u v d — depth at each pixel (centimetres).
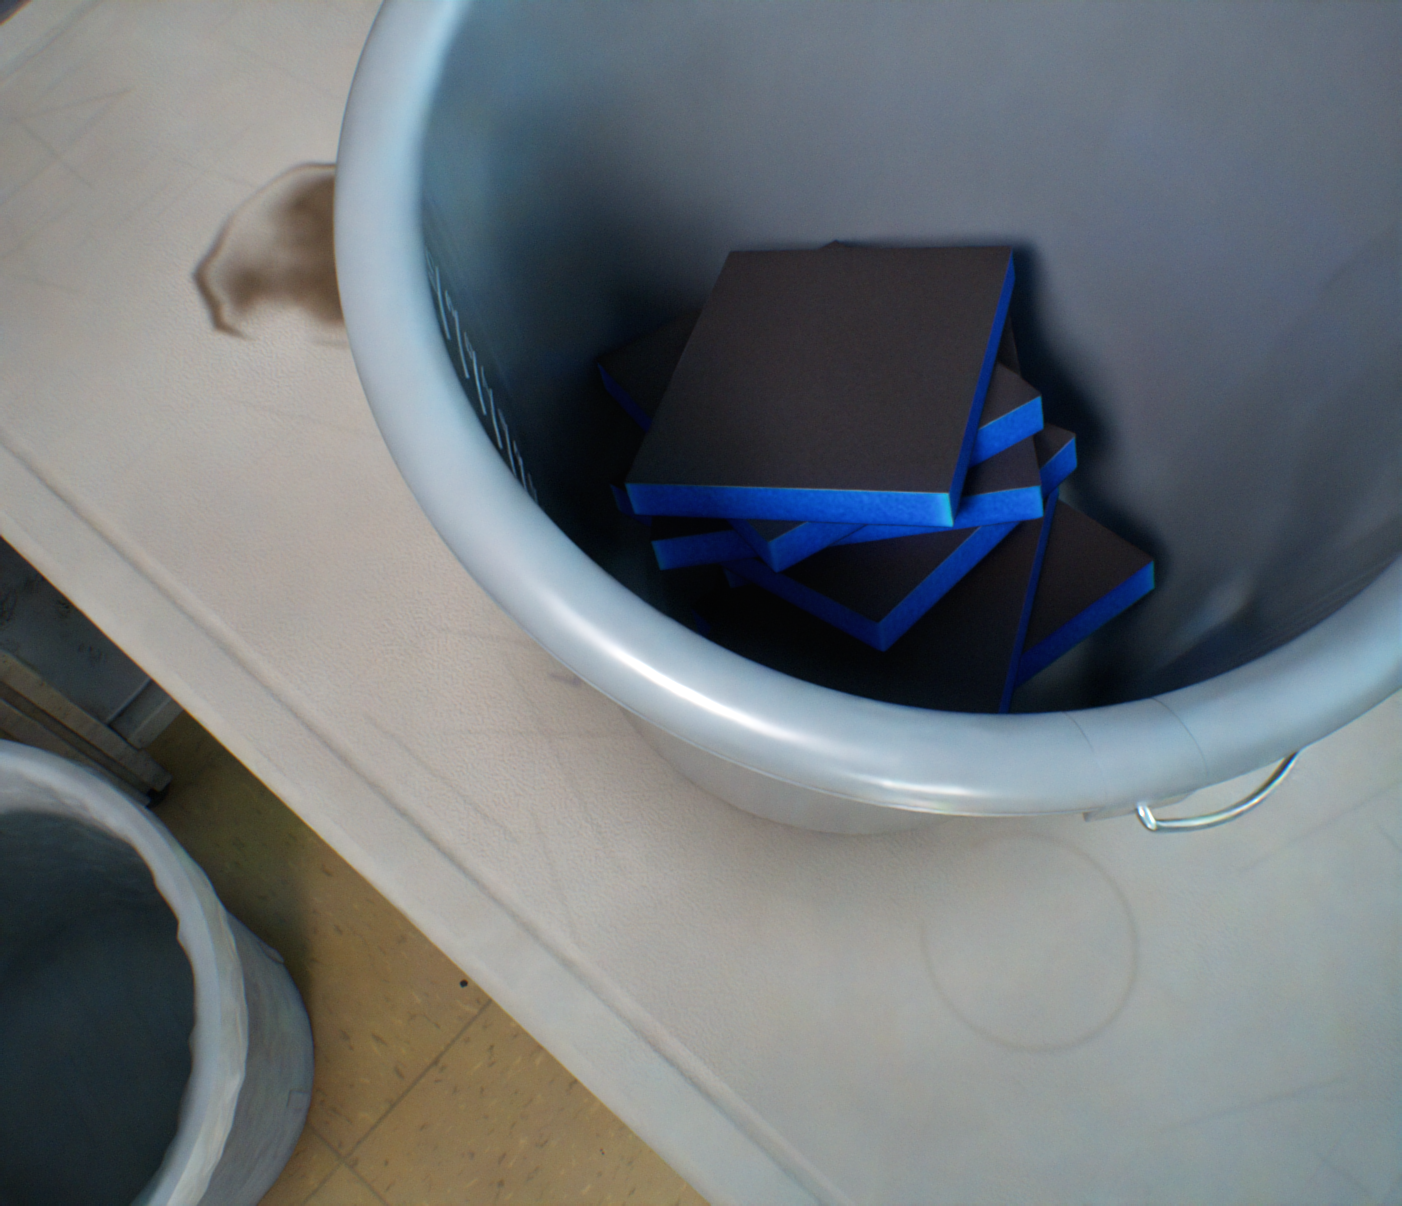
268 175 67.0
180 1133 84.5
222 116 67.9
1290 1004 56.8
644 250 54.9
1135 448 58.8
